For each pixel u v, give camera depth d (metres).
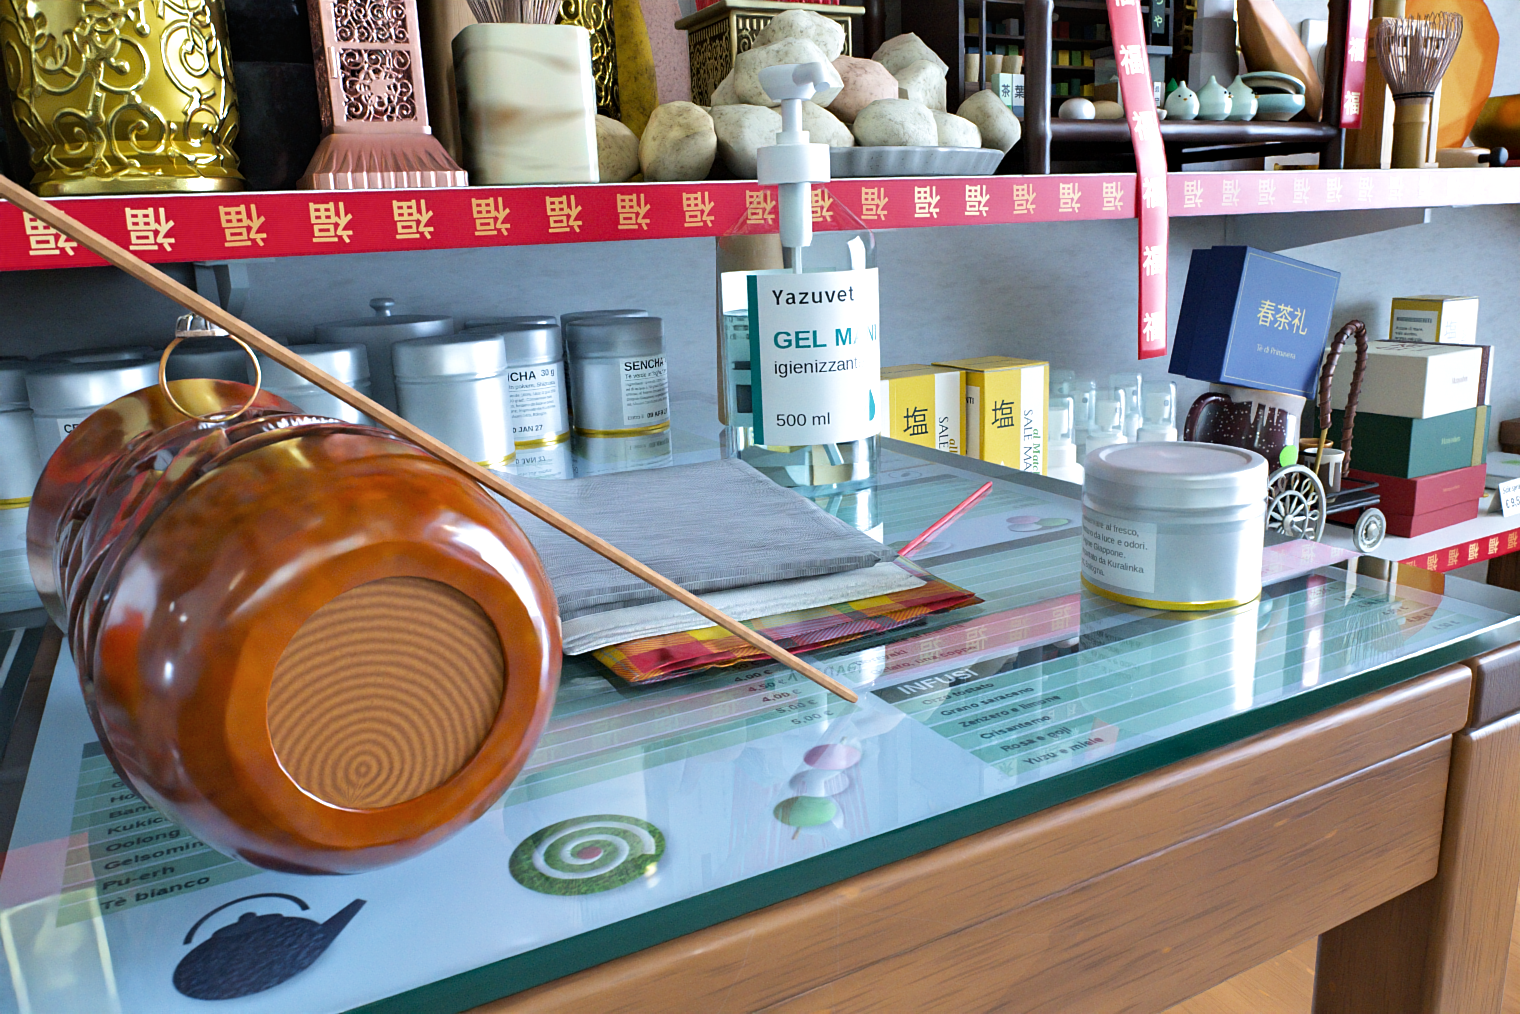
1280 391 0.983
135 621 0.177
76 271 0.673
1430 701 0.297
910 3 0.803
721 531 0.379
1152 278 0.678
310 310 0.739
